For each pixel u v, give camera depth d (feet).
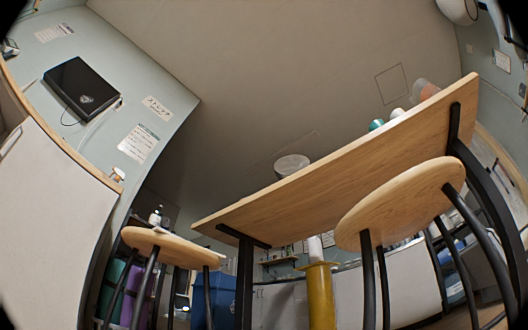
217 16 3.520
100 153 2.177
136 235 0.982
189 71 4.862
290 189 1.889
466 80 0.653
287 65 4.828
